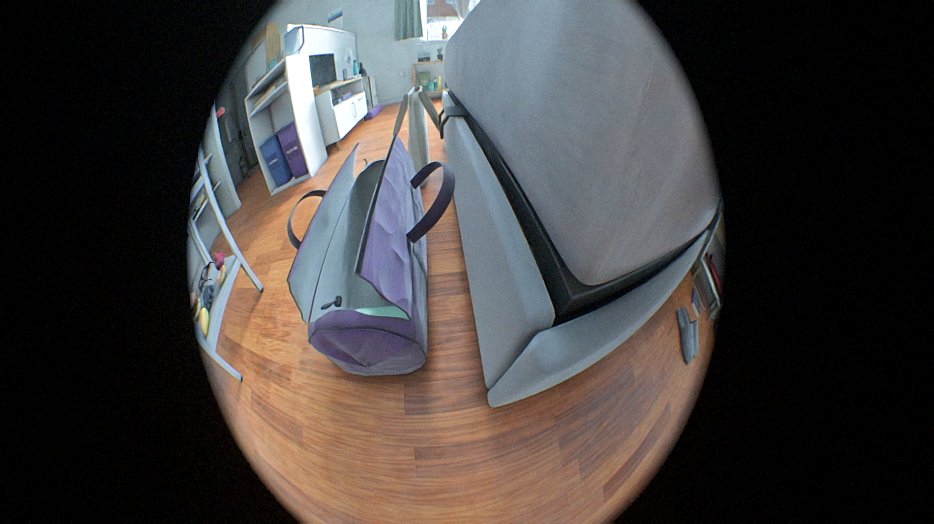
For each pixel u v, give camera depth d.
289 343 0.386
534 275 0.164
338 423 0.290
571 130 0.081
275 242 0.665
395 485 0.223
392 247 0.277
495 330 0.249
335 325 0.219
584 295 0.142
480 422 0.324
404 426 0.315
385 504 0.186
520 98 0.137
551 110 0.093
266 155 0.833
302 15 0.908
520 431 0.303
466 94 0.407
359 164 1.095
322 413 0.294
